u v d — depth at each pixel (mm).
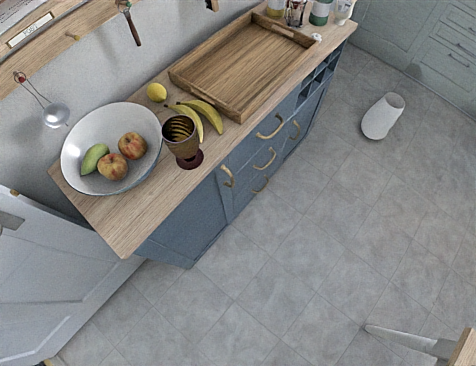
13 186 625
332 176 1601
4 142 534
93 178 599
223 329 1277
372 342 1223
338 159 1647
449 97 1819
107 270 1121
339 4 790
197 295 1347
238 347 1241
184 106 676
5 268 589
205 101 706
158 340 1257
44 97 514
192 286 1366
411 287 1323
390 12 1613
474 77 1512
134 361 1213
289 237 1459
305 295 1334
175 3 679
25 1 297
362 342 1226
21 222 551
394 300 1301
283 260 1410
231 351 1234
